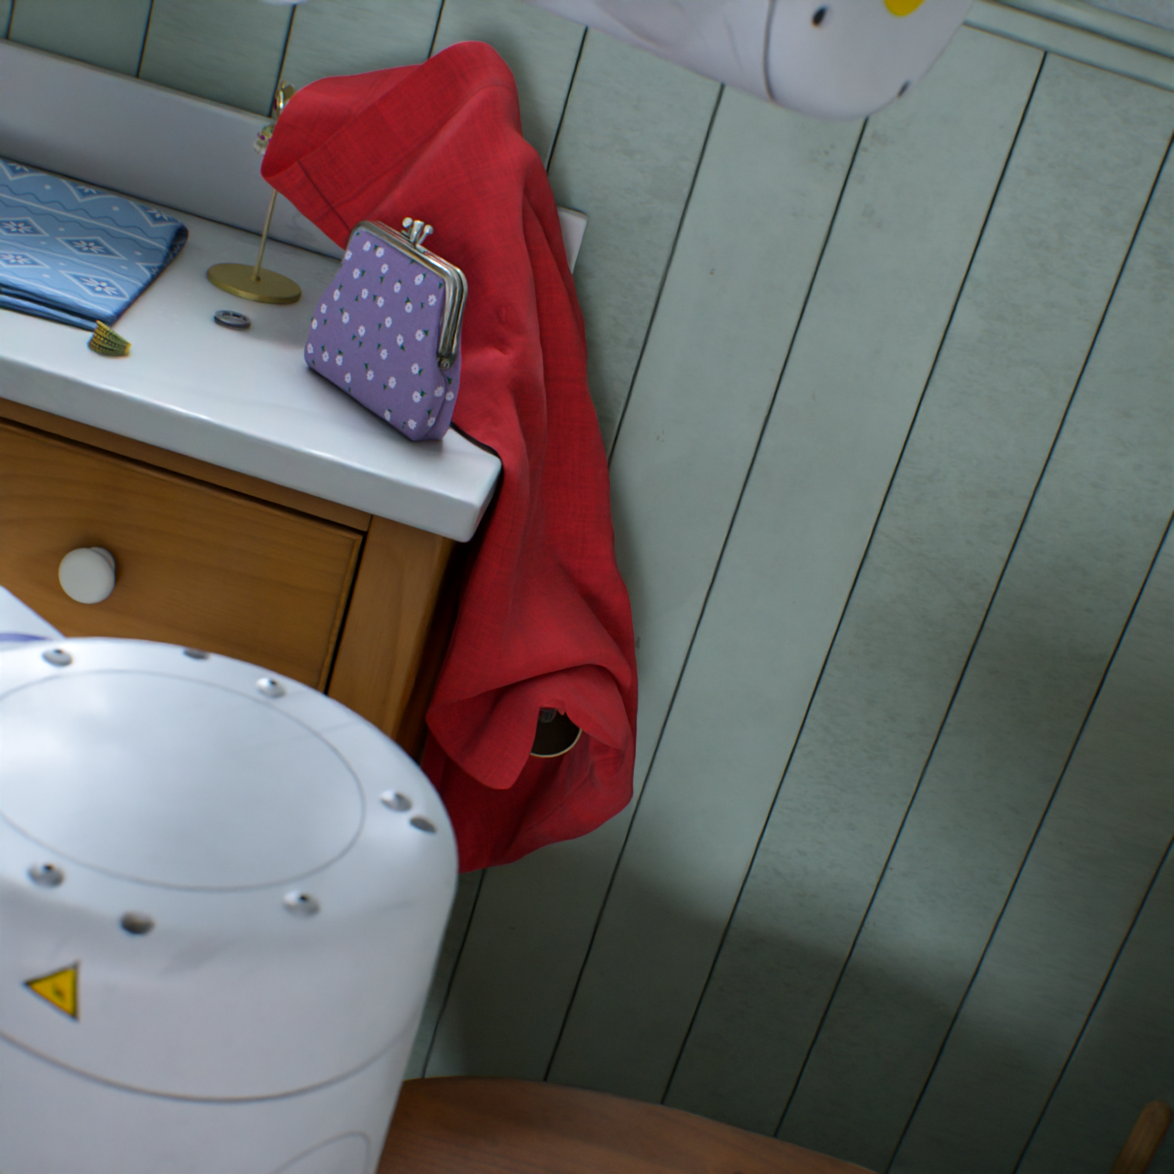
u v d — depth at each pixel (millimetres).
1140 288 1297
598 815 1208
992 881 1474
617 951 1537
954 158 1281
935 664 1414
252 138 1304
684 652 1435
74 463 1048
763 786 1468
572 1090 1165
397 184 1155
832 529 1386
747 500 1386
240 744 523
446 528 1012
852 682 1427
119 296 1116
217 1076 450
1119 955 1486
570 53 1286
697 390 1361
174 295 1169
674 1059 1568
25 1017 438
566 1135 1123
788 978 1527
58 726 505
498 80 1152
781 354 1344
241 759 516
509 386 1103
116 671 538
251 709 541
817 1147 1584
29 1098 446
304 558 1052
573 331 1189
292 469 1010
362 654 1067
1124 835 1446
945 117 1272
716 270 1328
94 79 1301
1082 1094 1534
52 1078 443
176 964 437
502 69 1164
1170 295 1296
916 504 1371
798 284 1325
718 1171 1131
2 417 1048
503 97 1145
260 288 1212
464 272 1122
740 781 1469
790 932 1511
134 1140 452
